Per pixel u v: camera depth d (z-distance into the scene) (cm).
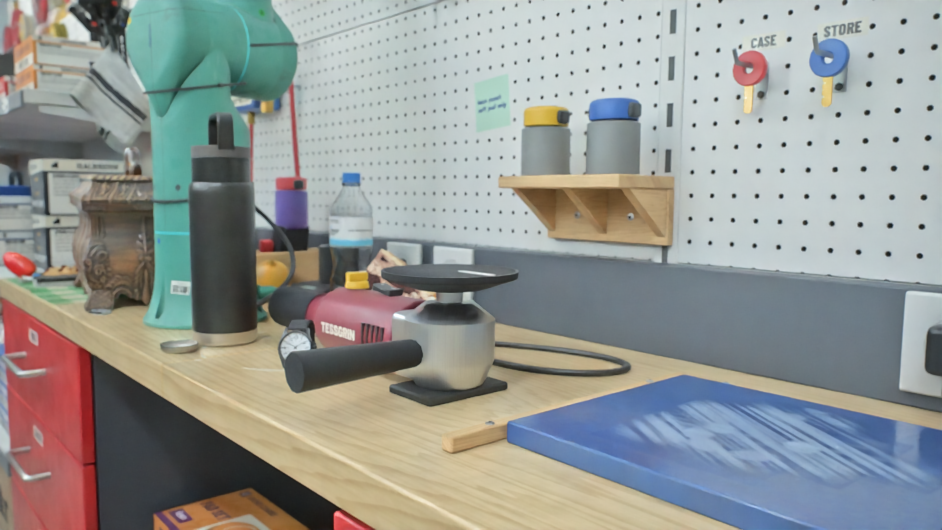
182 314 93.5
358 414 58.1
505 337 90.3
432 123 112.8
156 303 95.6
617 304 84.3
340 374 56.1
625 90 85.4
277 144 151.9
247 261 83.7
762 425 51.1
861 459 44.7
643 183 77.2
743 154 74.8
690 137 79.3
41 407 122.7
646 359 78.8
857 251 67.0
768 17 72.1
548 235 94.2
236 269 82.6
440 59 110.5
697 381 63.2
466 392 62.6
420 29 113.7
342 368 56.1
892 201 64.6
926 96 62.2
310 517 128.3
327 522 130.6
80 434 103.3
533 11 95.6
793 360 69.1
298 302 81.2
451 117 109.3
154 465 109.9
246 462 119.6
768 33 72.0
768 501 38.3
